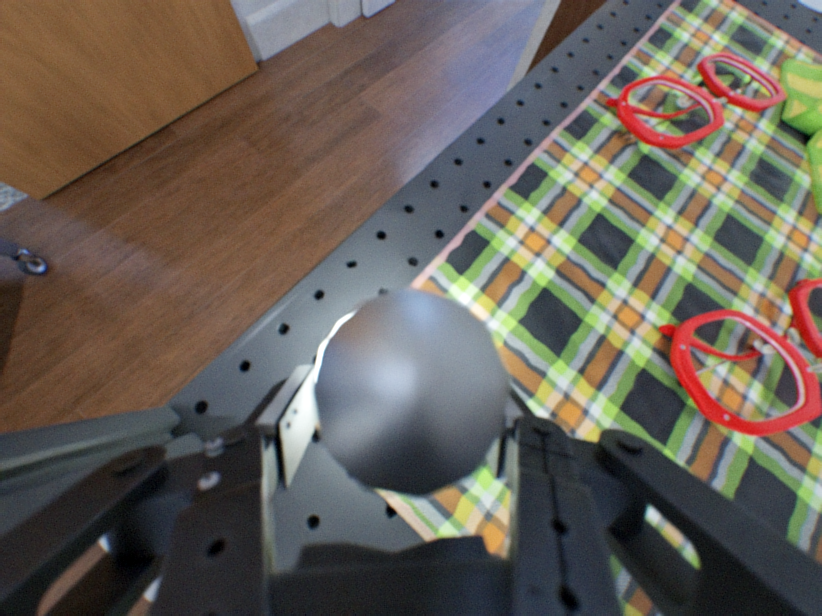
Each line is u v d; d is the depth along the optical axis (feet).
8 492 0.223
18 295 3.003
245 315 3.192
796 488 0.476
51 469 0.257
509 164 0.616
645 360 0.511
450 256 0.526
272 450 0.231
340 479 0.412
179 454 0.353
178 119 3.790
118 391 2.860
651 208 0.607
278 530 0.388
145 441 0.359
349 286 0.493
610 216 0.590
